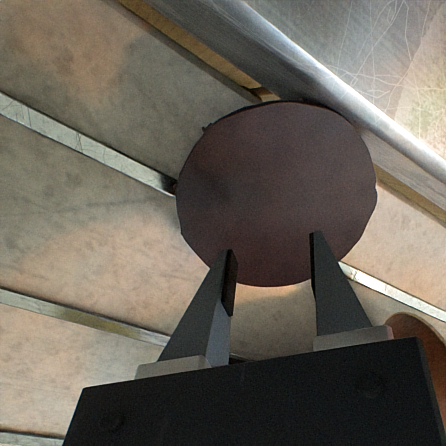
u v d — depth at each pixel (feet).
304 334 0.905
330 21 0.487
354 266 0.877
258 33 0.471
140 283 0.732
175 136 0.656
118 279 0.716
